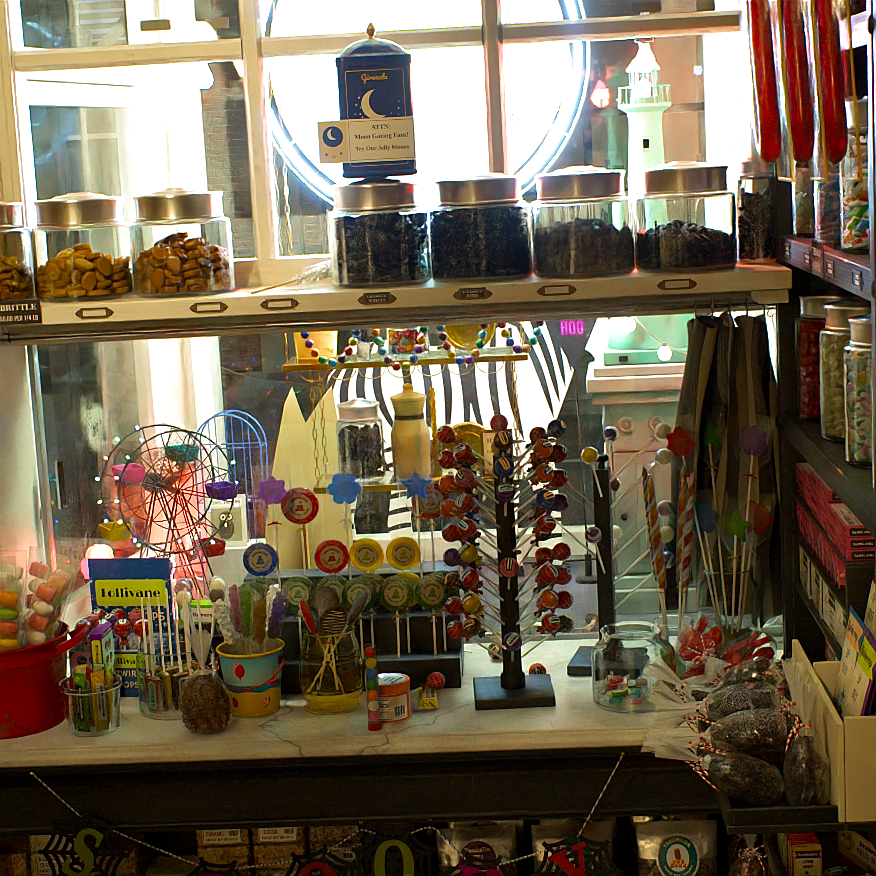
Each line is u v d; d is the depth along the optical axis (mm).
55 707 3029
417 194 2903
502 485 2903
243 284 3056
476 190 2849
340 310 2855
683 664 3054
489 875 2932
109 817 2967
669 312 3028
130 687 3175
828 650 2905
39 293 2947
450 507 2997
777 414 3039
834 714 2294
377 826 2937
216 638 3203
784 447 3015
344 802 2943
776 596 3160
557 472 2993
